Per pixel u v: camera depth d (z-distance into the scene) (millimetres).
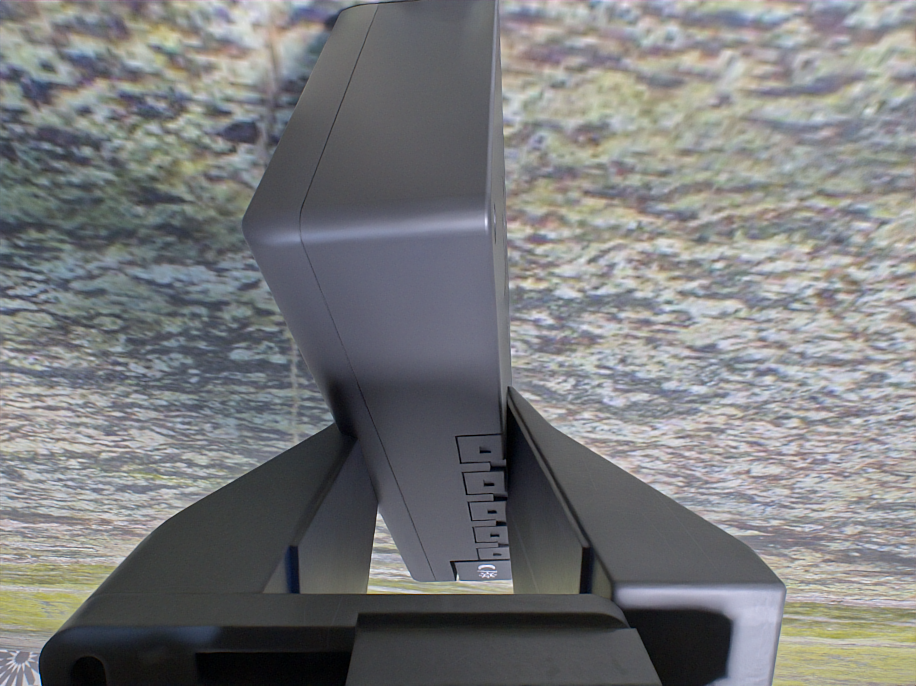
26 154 145
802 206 143
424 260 71
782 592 64
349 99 85
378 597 61
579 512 79
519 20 113
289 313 79
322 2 113
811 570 343
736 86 121
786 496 268
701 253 157
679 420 223
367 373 90
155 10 116
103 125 137
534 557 99
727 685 67
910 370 191
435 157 73
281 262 71
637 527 76
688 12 110
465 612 59
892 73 117
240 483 86
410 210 67
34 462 288
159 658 57
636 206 146
